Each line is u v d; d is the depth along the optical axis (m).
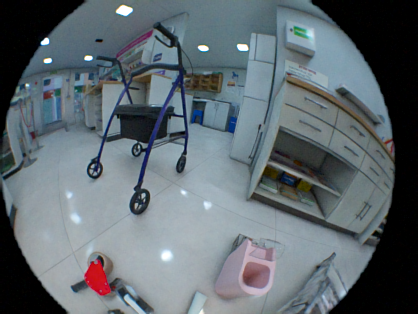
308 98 0.341
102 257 0.247
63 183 0.501
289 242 0.443
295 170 0.595
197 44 1.762
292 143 0.871
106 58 0.391
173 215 0.587
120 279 0.215
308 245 0.388
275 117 0.614
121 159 1.011
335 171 0.500
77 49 0.738
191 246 0.440
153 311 0.145
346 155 0.297
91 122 1.820
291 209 0.648
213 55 2.253
